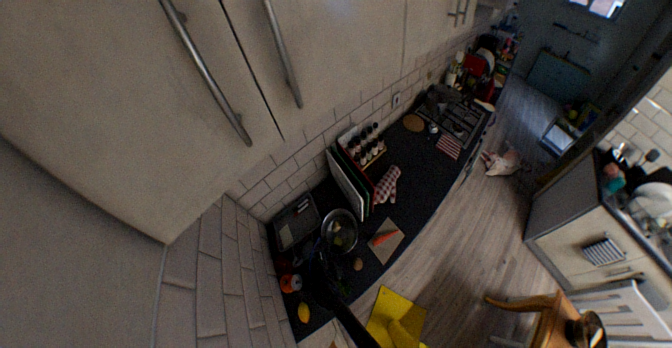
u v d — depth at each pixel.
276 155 0.660
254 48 0.165
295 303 0.599
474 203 1.254
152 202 0.166
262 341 0.350
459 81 1.148
